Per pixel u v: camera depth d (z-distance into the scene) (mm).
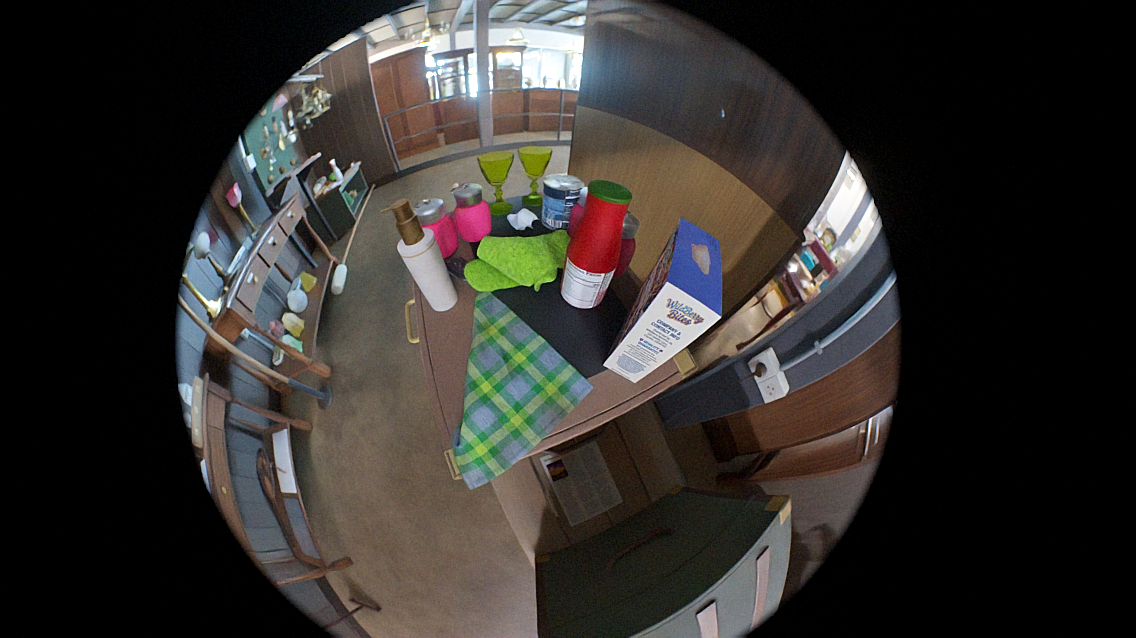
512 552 627
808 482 220
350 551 478
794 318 287
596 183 216
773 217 288
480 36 609
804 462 299
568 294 365
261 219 564
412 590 447
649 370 277
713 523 249
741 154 269
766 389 338
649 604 130
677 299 167
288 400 802
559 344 353
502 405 307
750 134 198
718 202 439
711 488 719
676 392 758
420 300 387
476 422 287
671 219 654
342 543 489
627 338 252
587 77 507
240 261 314
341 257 1352
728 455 684
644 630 76
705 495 370
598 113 637
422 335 355
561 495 530
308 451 696
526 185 1747
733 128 231
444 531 649
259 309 692
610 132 663
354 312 1102
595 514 501
